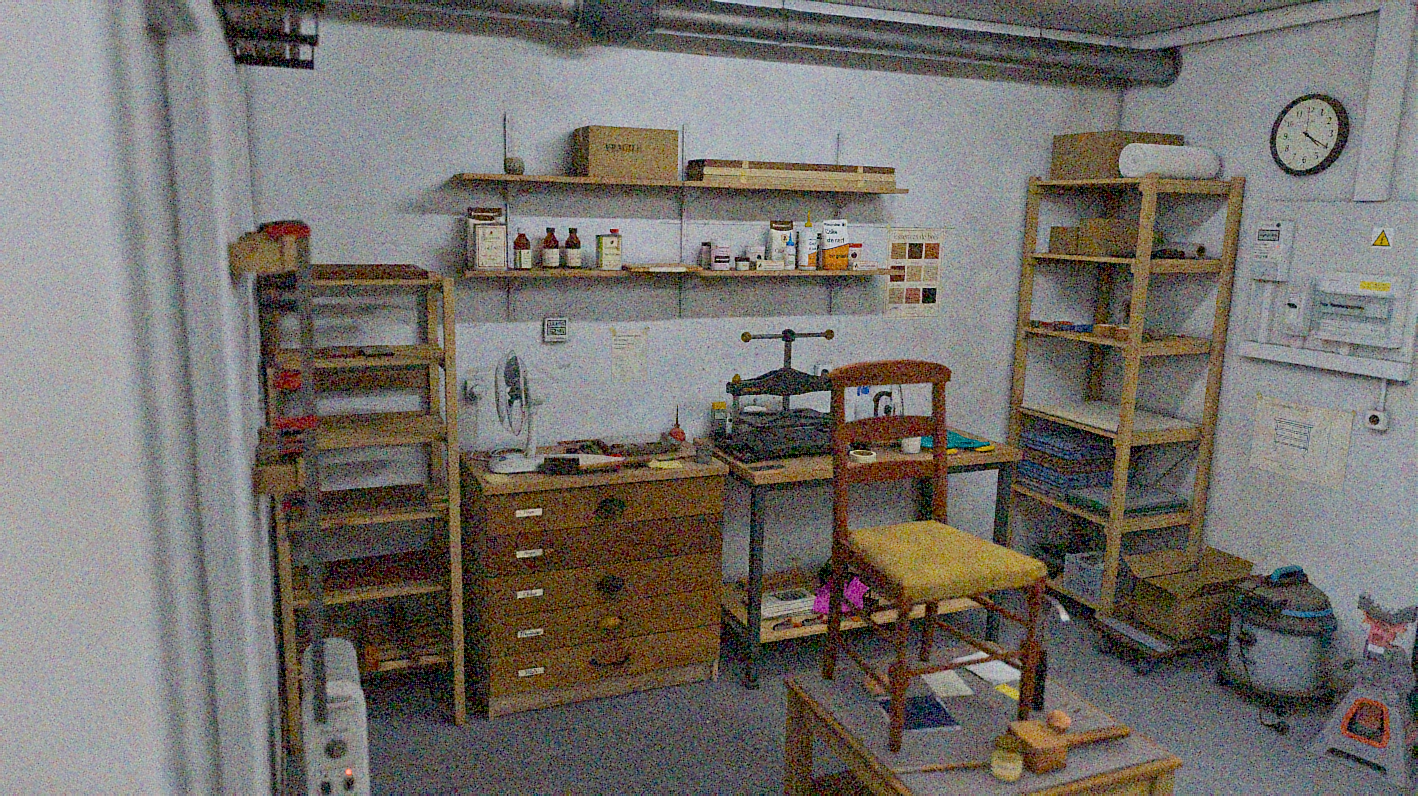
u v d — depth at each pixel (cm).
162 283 164.8
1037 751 234.5
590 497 341.4
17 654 71.8
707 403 408.0
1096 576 425.3
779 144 399.3
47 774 74.1
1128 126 459.5
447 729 338.3
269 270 193.4
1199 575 423.4
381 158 342.5
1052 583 448.6
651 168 357.4
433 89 344.9
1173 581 420.3
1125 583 446.5
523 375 347.4
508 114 355.1
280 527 306.0
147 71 158.6
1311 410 383.3
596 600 349.4
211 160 164.3
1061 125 451.5
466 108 350.3
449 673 379.0
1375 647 329.3
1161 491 442.3
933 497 283.6
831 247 392.6
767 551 432.3
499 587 334.6
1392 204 349.5
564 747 328.7
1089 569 428.8
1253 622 361.5
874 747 246.3
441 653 377.8
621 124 372.8
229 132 219.8
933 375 277.6
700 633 368.3
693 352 401.3
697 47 378.8
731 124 389.8
